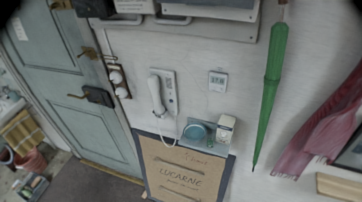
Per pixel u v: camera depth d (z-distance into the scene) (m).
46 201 1.635
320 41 0.451
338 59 0.463
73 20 0.676
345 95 0.492
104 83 0.882
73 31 0.718
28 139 1.451
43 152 2.017
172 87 0.737
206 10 0.433
